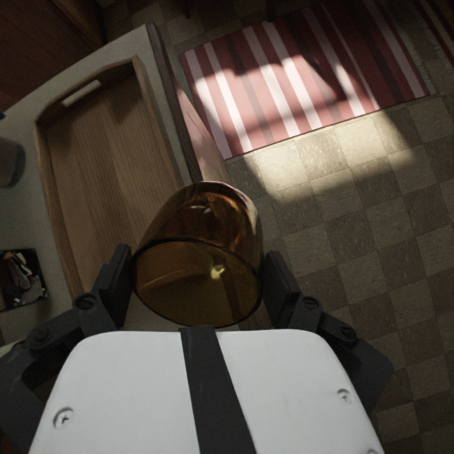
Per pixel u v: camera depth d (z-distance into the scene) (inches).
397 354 42.44
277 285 5.01
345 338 3.92
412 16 42.13
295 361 2.90
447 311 40.79
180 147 13.53
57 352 3.22
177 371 2.56
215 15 50.12
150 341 2.93
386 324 43.05
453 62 40.50
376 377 3.34
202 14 50.71
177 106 13.59
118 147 13.86
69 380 2.27
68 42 38.28
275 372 2.71
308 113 46.09
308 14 46.06
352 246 44.62
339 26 44.86
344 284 44.77
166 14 52.43
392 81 42.96
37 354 2.97
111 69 12.81
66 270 13.40
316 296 45.69
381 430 42.42
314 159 46.09
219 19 49.93
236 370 2.67
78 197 14.33
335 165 45.35
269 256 5.61
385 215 43.51
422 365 41.40
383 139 43.61
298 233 46.51
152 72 13.97
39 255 15.34
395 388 42.25
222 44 49.45
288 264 46.75
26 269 14.13
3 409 2.23
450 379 40.17
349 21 44.46
